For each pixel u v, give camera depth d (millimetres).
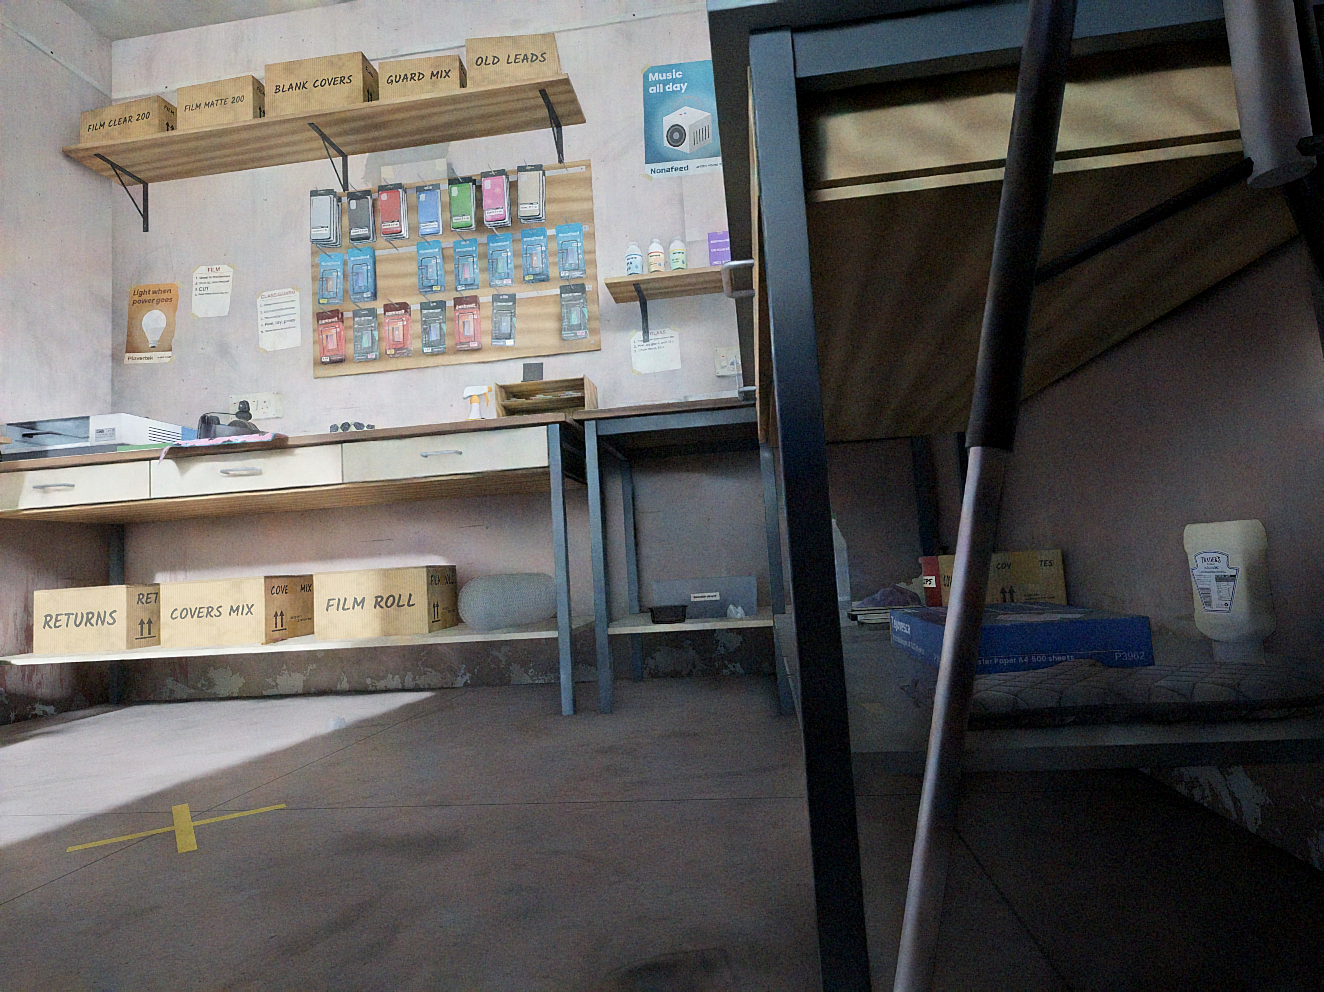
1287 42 300
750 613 2095
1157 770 1153
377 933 809
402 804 1271
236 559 2749
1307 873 814
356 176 2811
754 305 1063
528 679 2574
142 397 2853
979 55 551
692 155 2646
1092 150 576
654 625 1965
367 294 2711
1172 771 1110
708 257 2611
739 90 639
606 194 2678
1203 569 778
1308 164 298
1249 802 934
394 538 2677
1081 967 662
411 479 2091
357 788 1388
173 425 2514
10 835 1235
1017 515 1689
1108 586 1271
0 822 1313
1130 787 1127
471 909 853
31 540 2513
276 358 2793
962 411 1526
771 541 1836
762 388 1260
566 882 911
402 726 1952
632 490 2536
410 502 2680
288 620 2362
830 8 550
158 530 2799
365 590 2208
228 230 2862
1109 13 538
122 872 1037
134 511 2378
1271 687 530
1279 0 302
